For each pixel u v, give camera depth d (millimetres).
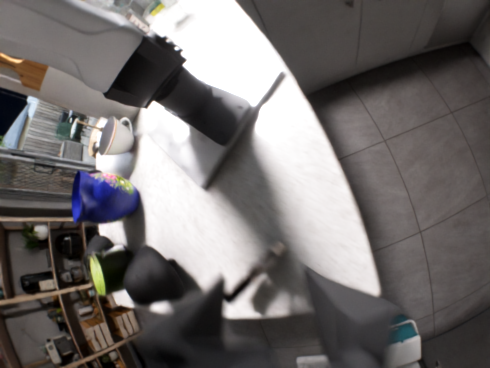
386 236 820
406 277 734
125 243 324
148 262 194
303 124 191
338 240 165
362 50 681
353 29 547
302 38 584
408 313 684
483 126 546
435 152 722
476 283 496
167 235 264
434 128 724
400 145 821
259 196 205
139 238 299
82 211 179
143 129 327
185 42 314
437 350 422
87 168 1202
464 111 615
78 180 230
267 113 211
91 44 66
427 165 743
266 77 204
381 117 875
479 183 568
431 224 708
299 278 177
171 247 258
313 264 173
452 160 667
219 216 225
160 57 120
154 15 463
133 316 1651
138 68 118
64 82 179
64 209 1443
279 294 184
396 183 822
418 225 745
